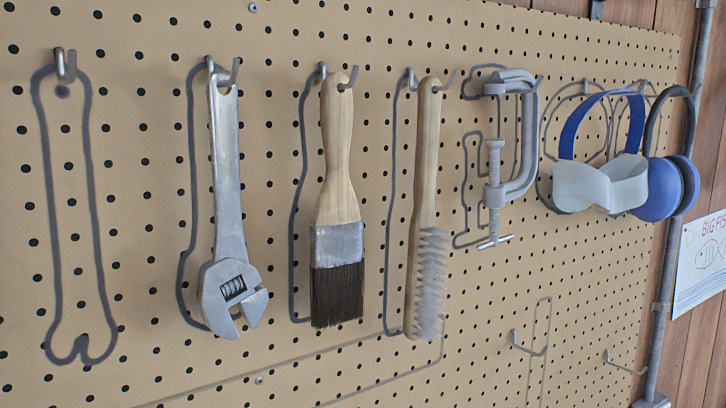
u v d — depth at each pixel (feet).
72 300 1.268
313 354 1.726
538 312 2.454
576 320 2.670
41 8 1.125
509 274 2.269
